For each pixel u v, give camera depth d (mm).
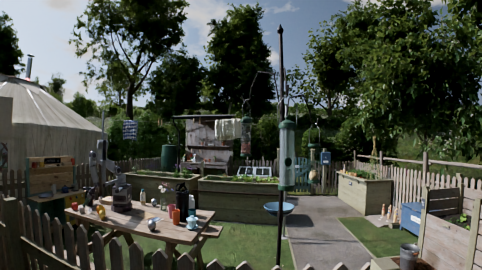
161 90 11861
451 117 3929
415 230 2530
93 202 1874
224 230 3521
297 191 6314
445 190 1973
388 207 3800
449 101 3921
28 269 919
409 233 2737
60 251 845
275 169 6419
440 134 3905
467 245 1273
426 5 4007
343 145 7684
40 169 2467
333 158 7735
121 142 9051
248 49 12604
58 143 3766
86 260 806
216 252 2723
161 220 1715
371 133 6376
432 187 2582
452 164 2620
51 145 3585
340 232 3237
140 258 748
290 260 2483
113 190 1791
